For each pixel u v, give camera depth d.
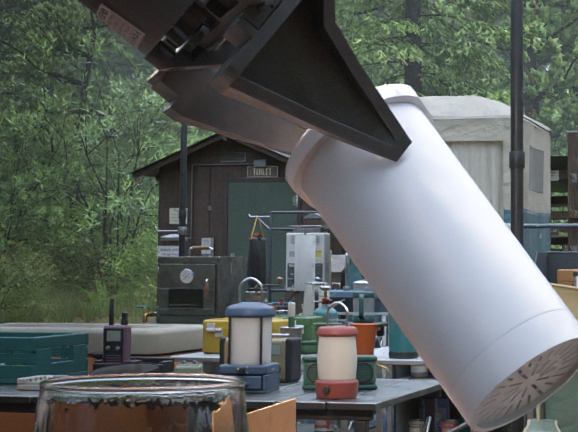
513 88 3.732
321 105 0.589
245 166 19.512
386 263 0.595
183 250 7.521
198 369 3.420
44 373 3.372
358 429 2.899
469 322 0.573
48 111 30.626
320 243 10.896
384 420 7.415
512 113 3.728
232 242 19.442
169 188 19.705
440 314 0.579
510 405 0.598
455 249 0.586
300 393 3.087
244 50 0.549
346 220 0.608
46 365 3.382
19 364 3.415
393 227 0.594
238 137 0.668
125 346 3.513
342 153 0.610
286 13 0.556
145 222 27.188
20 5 39.312
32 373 3.320
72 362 3.510
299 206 19.289
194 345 4.425
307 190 0.627
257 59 0.578
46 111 30.643
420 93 26.214
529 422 3.403
